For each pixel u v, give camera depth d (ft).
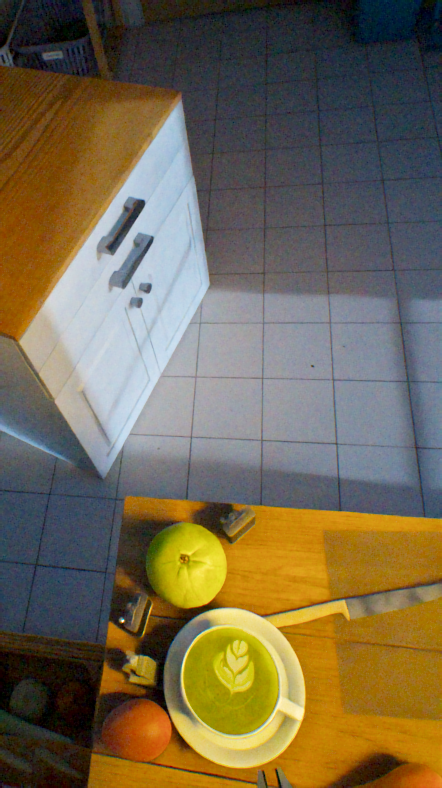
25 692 3.700
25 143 5.176
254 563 2.656
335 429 5.905
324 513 2.701
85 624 5.470
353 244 7.003
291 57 9.016
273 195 7.664
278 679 2.222
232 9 9.893
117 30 10.140
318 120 8.195
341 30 9.093
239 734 2.164
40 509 6.140
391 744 2.226
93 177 4.759
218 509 2.813
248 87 8.870
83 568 5.736
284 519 2.725
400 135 7.728
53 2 10.035
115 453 6.199
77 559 5.793
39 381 4.633
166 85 9.317
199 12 10.014
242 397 6.299
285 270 7.020
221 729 2.184
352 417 5.931
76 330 4.777
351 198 7.365
